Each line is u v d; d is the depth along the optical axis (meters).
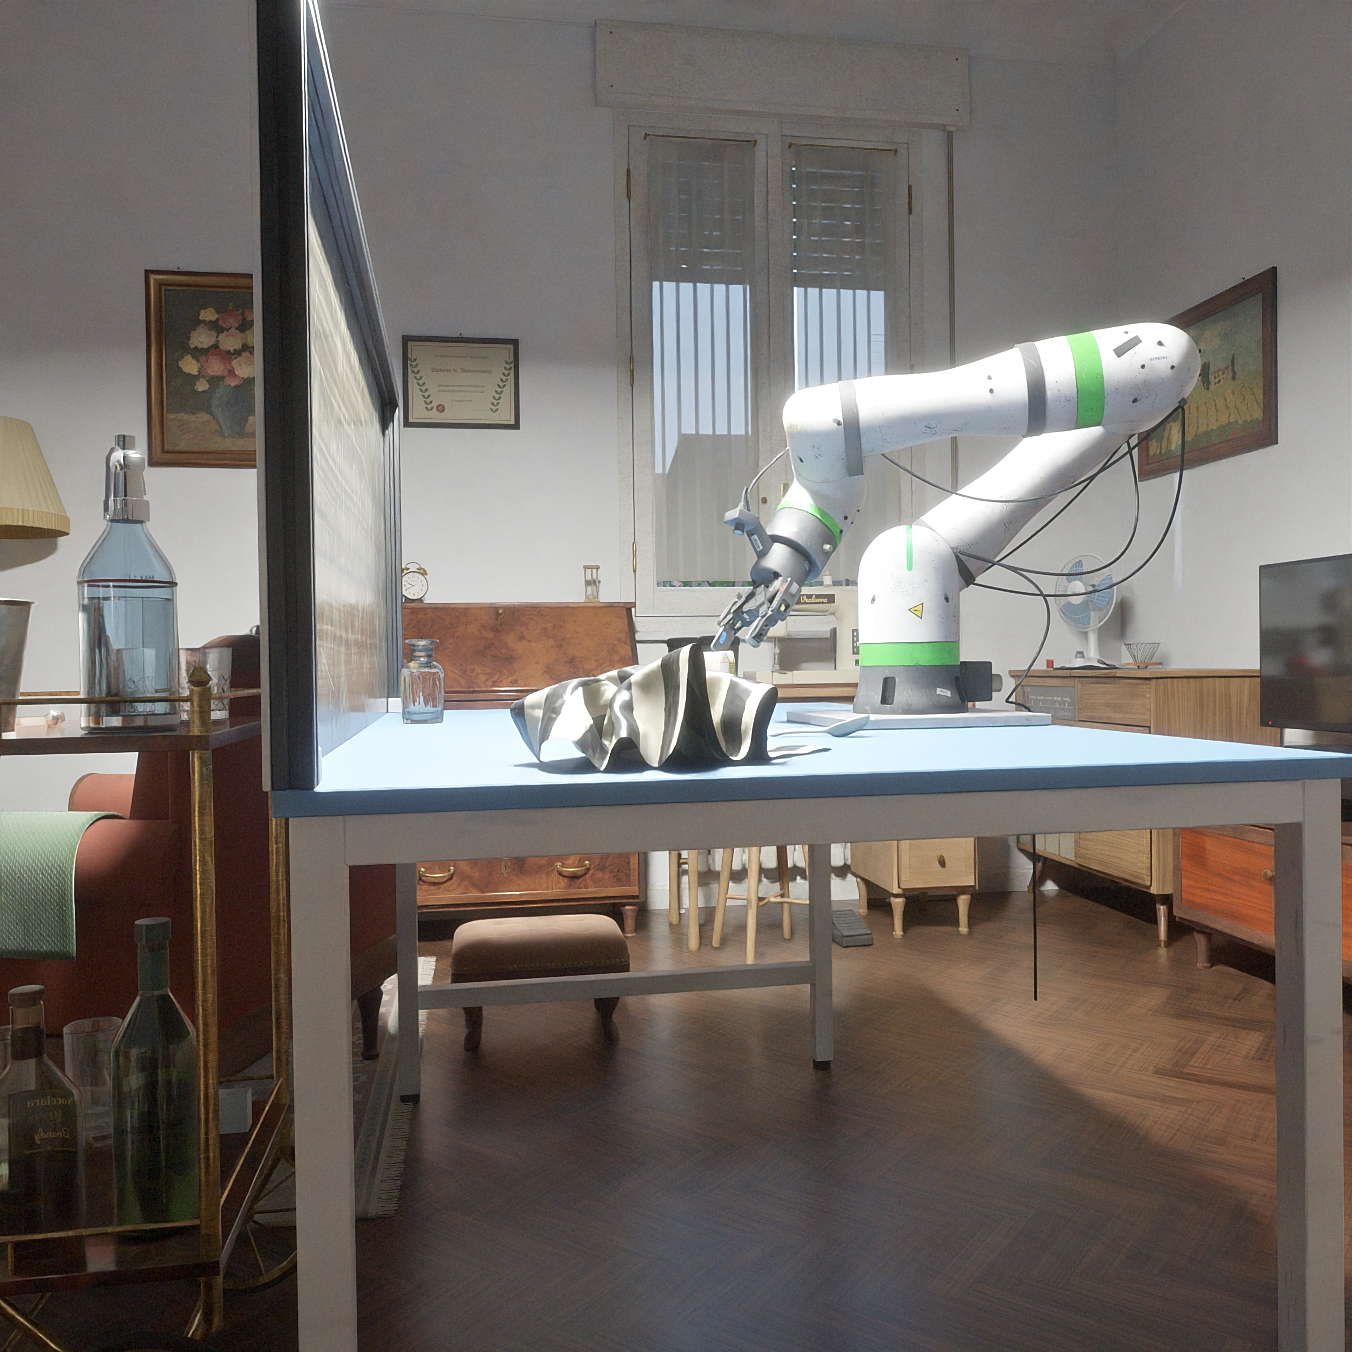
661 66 3.914
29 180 3.639
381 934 2.341
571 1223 1.754
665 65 3.917
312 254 1.128
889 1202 1.807
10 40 3.626
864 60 4.034
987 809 0.943
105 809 2.533
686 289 3.971
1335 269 3.186
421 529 3.852
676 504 3.979
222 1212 1.227
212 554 3.742
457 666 3.478
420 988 2.253
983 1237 1.694
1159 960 3.220
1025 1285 1.563
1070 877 4.244
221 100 3.732
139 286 3.697
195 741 1.119
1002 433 1.568
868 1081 2.327
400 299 3.833
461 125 3.860
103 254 3.678
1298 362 3.335
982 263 4.174
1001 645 4.201
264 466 0.826
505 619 3.627
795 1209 1.789
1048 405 1.513
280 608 0.828
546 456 3.919
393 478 2.242
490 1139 2.069
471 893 3.429
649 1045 2.565
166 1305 1.543
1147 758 0.993
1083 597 3.985
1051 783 0.942
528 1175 1.921
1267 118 3.448
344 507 1.414
